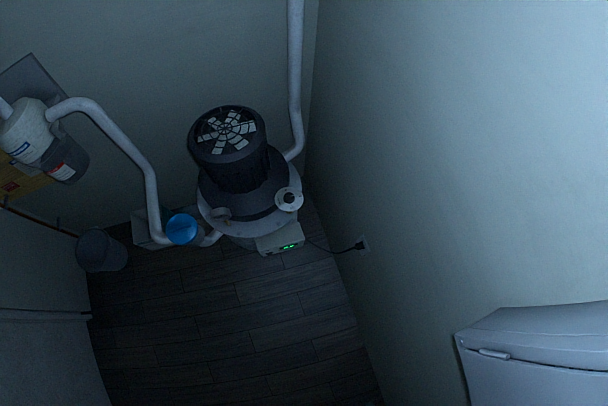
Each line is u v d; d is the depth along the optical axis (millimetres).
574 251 174
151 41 558
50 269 1083
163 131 924
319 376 1228
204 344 1289
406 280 632
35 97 505
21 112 410
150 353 1242
